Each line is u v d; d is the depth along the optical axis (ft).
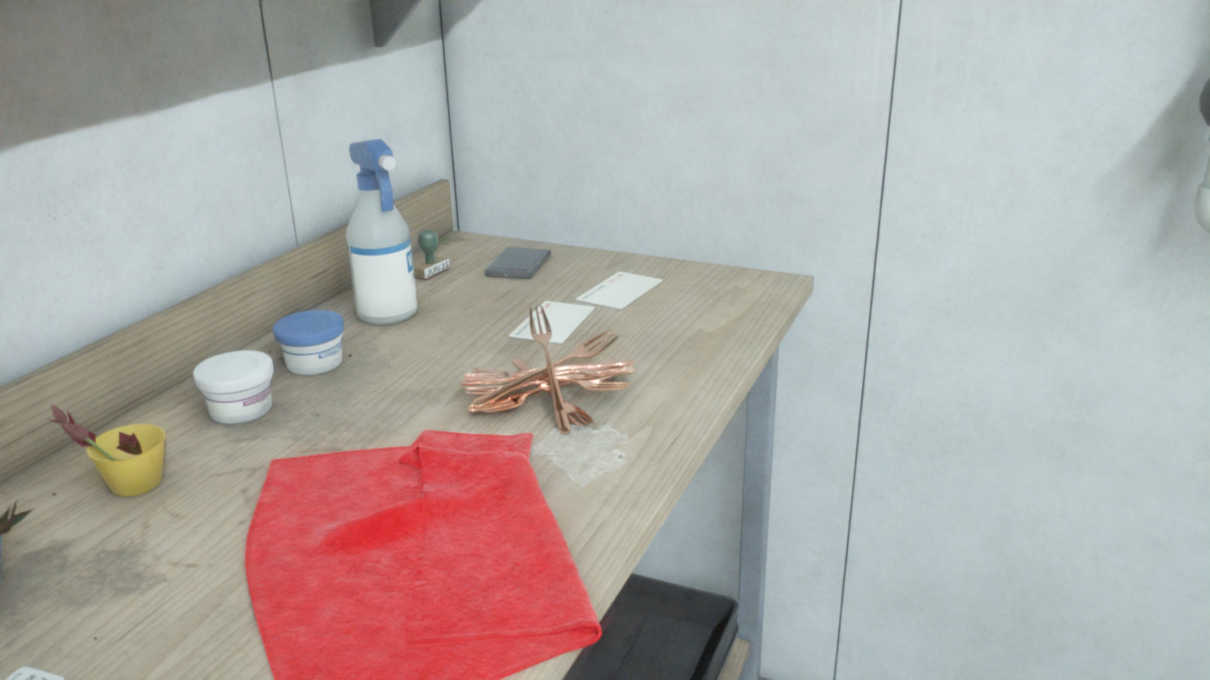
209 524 3.038
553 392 3.614
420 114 5.347
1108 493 4.877
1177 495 4.742
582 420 3.548
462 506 3.043
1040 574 5.192
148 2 3.646
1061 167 4.399
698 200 5.176
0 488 3.253
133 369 3.709
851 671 5.939
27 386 3.315
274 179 4.390
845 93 4.660
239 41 4.081
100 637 2.581
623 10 4.949
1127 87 4.175
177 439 3.522
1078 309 4.601
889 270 4.900
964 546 5.311
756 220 5.086
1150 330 4.507
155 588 2.761
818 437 5.422
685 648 5.302
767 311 4.461
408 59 5.173
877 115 4.638
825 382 5.277
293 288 4.465
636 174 5.265
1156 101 4.151
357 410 3.690
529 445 3.369
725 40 4.797
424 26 5.261
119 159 3.631
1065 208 4.457
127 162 3.665
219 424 3.616
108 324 3.694
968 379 4.947
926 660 5.689
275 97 4.323
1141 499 4.821
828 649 5.947
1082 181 4.385
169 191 3.864
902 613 5.634
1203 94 3.812
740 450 5.662
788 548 5.785
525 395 3.672
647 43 4.963
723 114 4.943
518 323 4.401
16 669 2.480
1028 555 5.179
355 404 3.734
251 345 4.250
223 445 3.476
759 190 5.018
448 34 5.407
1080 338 4.648
